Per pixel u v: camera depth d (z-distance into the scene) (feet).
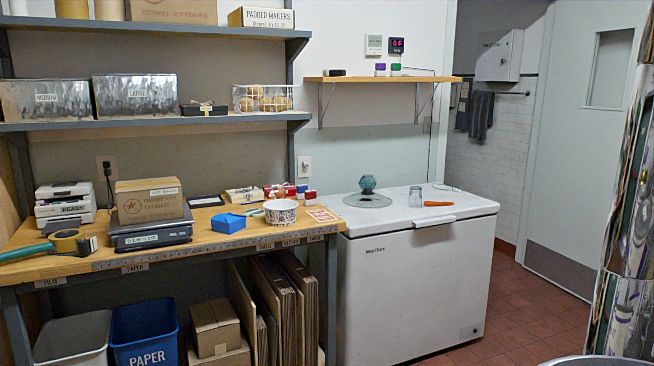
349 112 7.815
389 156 8.421
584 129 8.904
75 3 4.993
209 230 5.380
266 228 5.457
